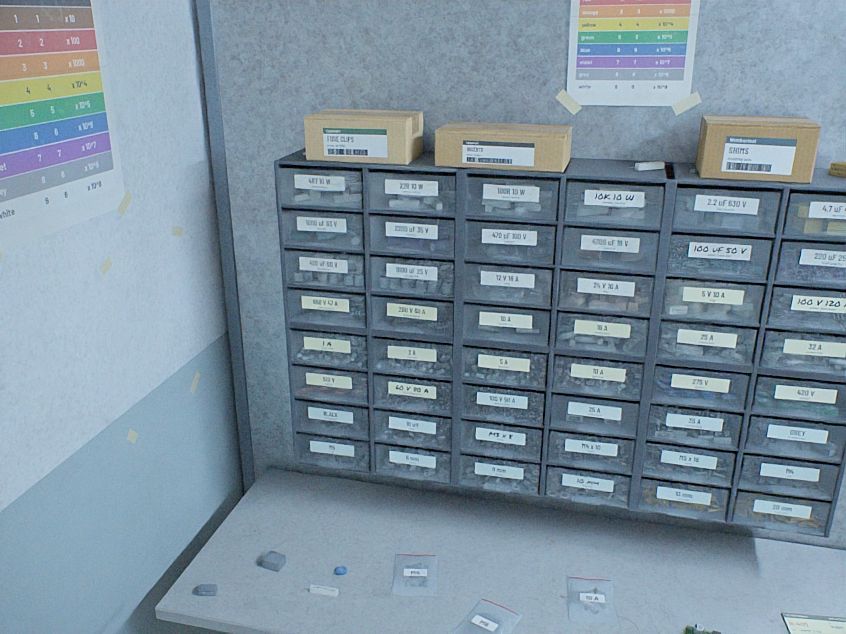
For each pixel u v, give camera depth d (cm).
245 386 162.8
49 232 107.7
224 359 161.7
